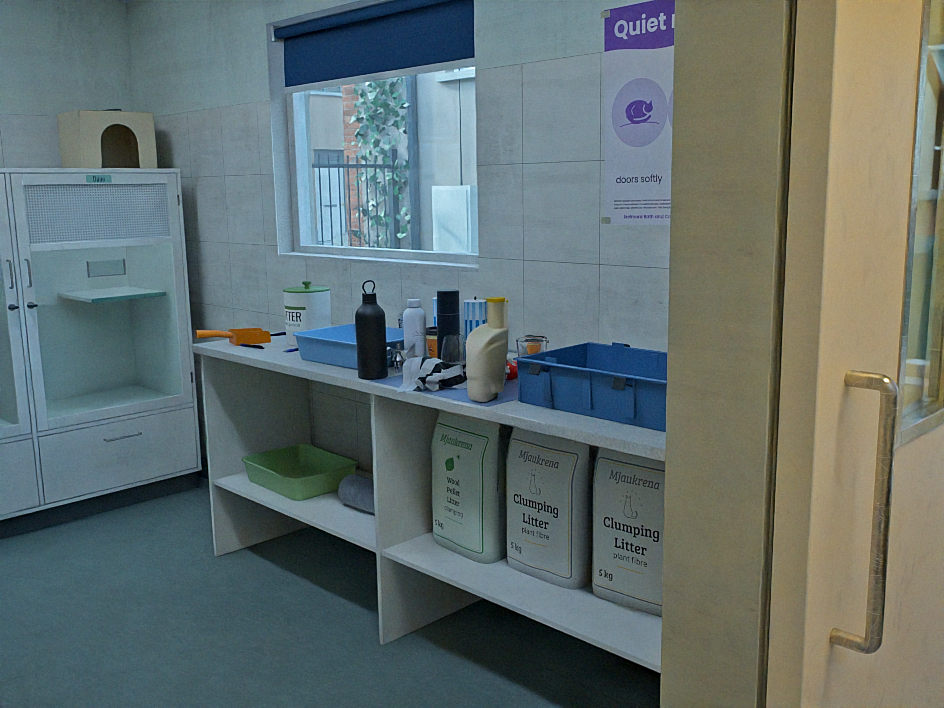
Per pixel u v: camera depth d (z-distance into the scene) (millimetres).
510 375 2686
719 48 954
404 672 2726
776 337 966
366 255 3569
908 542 1182
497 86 2859
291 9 3561
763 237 948
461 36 3012
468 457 2700
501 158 2889
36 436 3843
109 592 3309
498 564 2717
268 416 3711
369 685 2658
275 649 2877
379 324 2726
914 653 1252
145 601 3231
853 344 983
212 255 4256
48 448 3884
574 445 2508
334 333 3231
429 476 2950
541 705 2541
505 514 2744
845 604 1052
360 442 3634
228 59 3928
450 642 2902
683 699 1104
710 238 992
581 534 2518
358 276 3494
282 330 3923
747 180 952
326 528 3044
